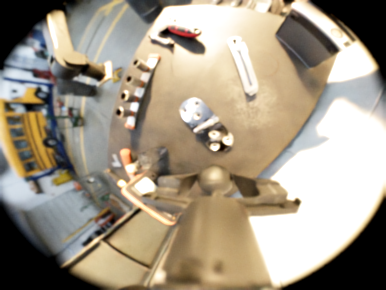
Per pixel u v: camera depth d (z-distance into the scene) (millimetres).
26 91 2086
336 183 74
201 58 145
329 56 52
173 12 119
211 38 126
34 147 2598
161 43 155
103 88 1557
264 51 109
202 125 167
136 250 258
